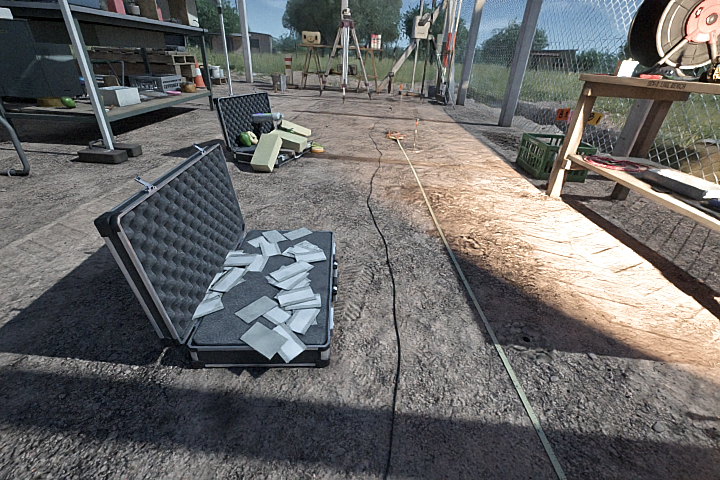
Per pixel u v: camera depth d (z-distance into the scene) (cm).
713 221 100.0
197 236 83.2
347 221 142.4
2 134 236.2
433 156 247.4
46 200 144.6
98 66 478.7
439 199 170.5
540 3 327.4
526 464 59.3
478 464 58.9
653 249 134.9
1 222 125.5
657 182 130.2
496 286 106.5
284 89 575.7
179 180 79.6
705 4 120.2
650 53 143.8
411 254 121.1
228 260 97.4
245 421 63.4
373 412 66.4
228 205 106.9
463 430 64.2
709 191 114.1
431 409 67.7
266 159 189.8
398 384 72.5
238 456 57.9
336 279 100.0
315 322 77.6
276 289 87.7
